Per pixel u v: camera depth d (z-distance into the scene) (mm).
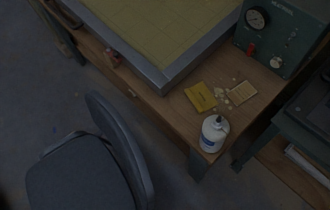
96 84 1851
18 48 2065
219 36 814
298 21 616
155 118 1457
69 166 1114
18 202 1539
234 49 869
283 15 637
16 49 2062
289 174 1173
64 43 1865
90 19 894
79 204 1048
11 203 1540
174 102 802
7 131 1750
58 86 1872
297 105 797
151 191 747
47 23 1657
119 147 874
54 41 1911
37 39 2088
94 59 1675
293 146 1173
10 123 1775
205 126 603
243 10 728
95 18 894
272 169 1189
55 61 1974
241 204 1427
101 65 1650
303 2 596
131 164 767
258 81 809
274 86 796
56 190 1083
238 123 755
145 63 793
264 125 1610
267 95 785
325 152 756
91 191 1067
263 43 758
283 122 806
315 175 1127
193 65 815
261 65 833
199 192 1473
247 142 1573
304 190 1139
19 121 1776
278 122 807
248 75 821
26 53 2034
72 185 1084
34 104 1824
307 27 608
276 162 1201
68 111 1776
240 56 855
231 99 781
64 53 1919
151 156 1588
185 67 778
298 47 670
